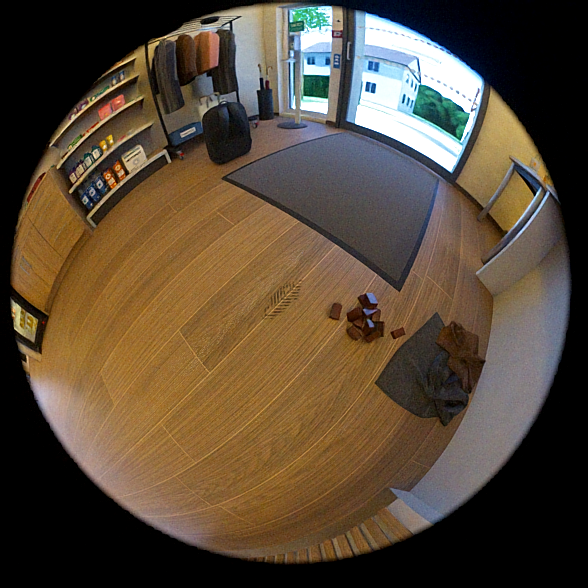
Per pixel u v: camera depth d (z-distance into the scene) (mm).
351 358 462
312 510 204
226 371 447
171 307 532
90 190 604
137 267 612
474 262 619
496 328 403
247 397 415
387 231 669
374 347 473
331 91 1076
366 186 821
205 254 627
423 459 256
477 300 520
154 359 446
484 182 689
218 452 324
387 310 523
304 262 604
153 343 470
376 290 555
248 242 647
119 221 802
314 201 744
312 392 423
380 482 245
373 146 1176
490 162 490
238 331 501
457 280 569
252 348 479
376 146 1187
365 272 586
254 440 354
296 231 668
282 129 1340
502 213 669
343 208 725
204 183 869
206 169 961
